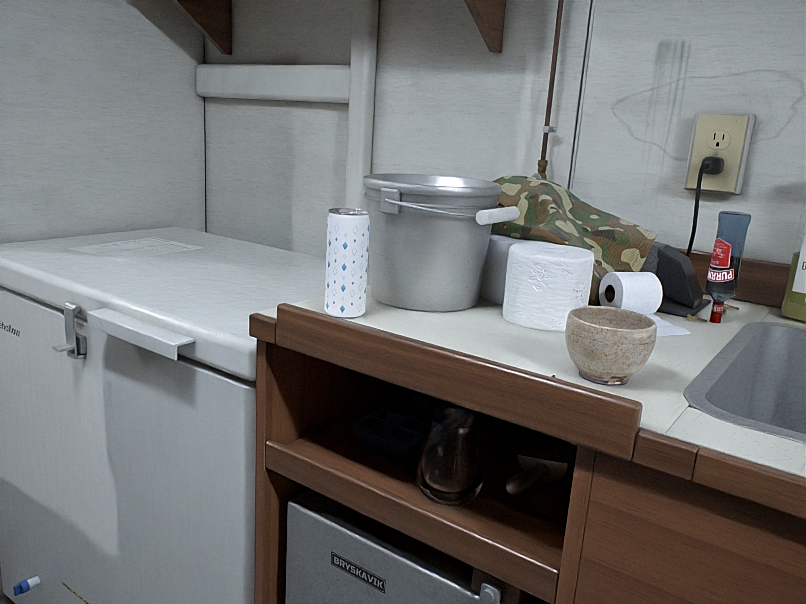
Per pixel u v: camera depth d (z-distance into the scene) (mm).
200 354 962
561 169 1253
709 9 1067
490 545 715
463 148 1365
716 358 793
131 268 1277
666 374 734
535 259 850
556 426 628
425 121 1407
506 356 759
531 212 1084
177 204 1792
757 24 1032
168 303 1063
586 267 853
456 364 682
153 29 1639
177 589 1114
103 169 1606
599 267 1018
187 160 1790
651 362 770
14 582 1515
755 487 536
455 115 1363
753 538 557
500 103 1302
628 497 615
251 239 1781
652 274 964
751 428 606
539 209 1067
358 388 1055
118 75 1590
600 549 641
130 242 1517
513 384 647
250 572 997
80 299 1130
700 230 1129
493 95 1307
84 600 1321
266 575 964
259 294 1150
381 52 1442
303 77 1537
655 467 581
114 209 1650
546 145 1229
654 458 580
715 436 587
